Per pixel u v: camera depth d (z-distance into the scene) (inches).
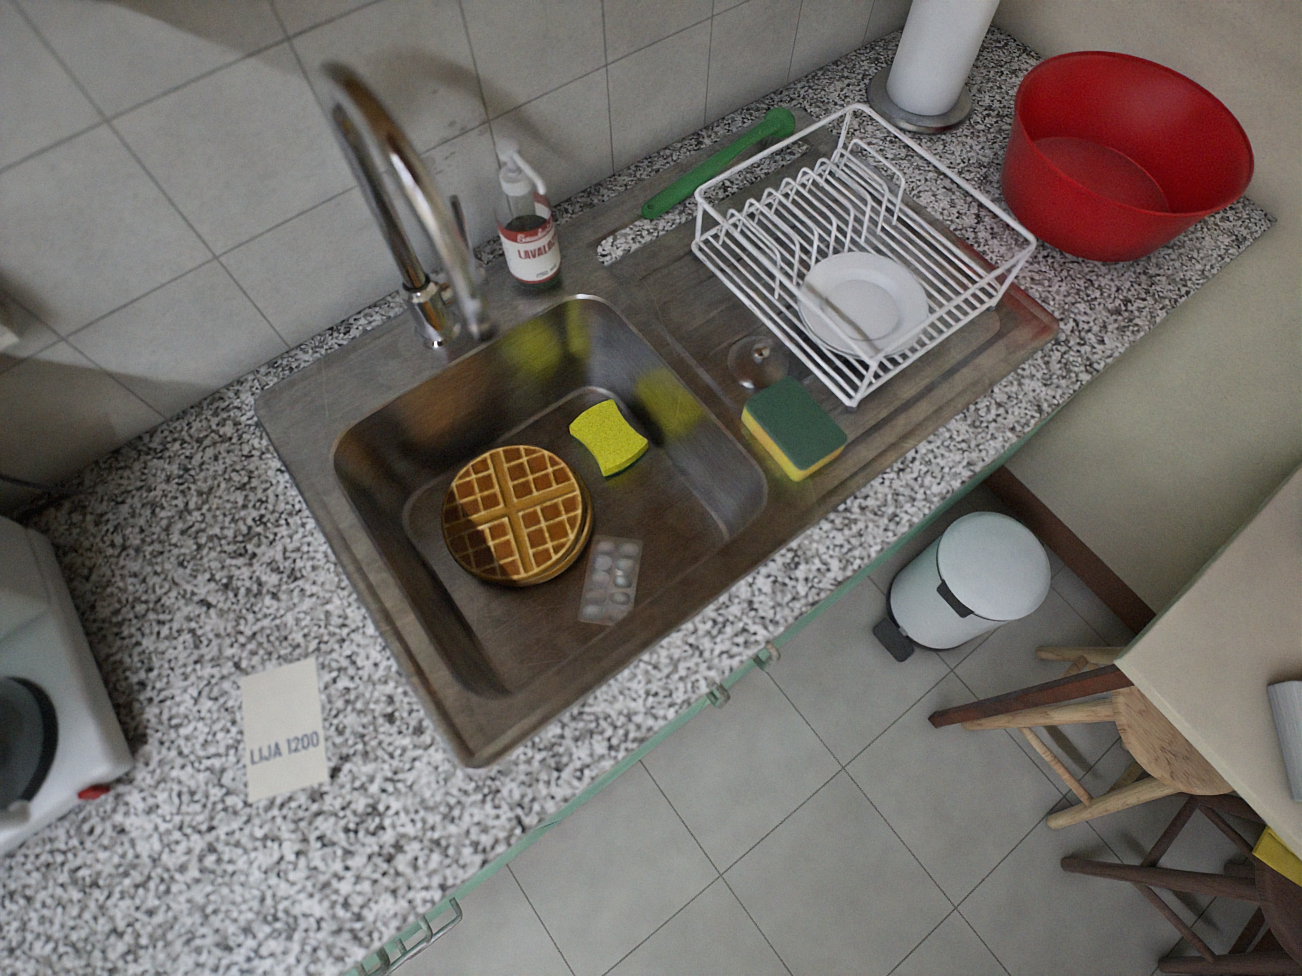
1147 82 32.38
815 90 37.07
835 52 37.59
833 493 26.89
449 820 22.18
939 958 49.64
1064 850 52.59
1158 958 49.34
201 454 27.77
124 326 24.18
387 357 29.62
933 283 31.64
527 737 23.15
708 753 55.81
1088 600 61.03
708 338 30.32
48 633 23.25
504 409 34.09
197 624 24.84
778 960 49.69
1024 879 51.78
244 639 24.62
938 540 51.67
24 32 16.43
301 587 25.45
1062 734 56.25
